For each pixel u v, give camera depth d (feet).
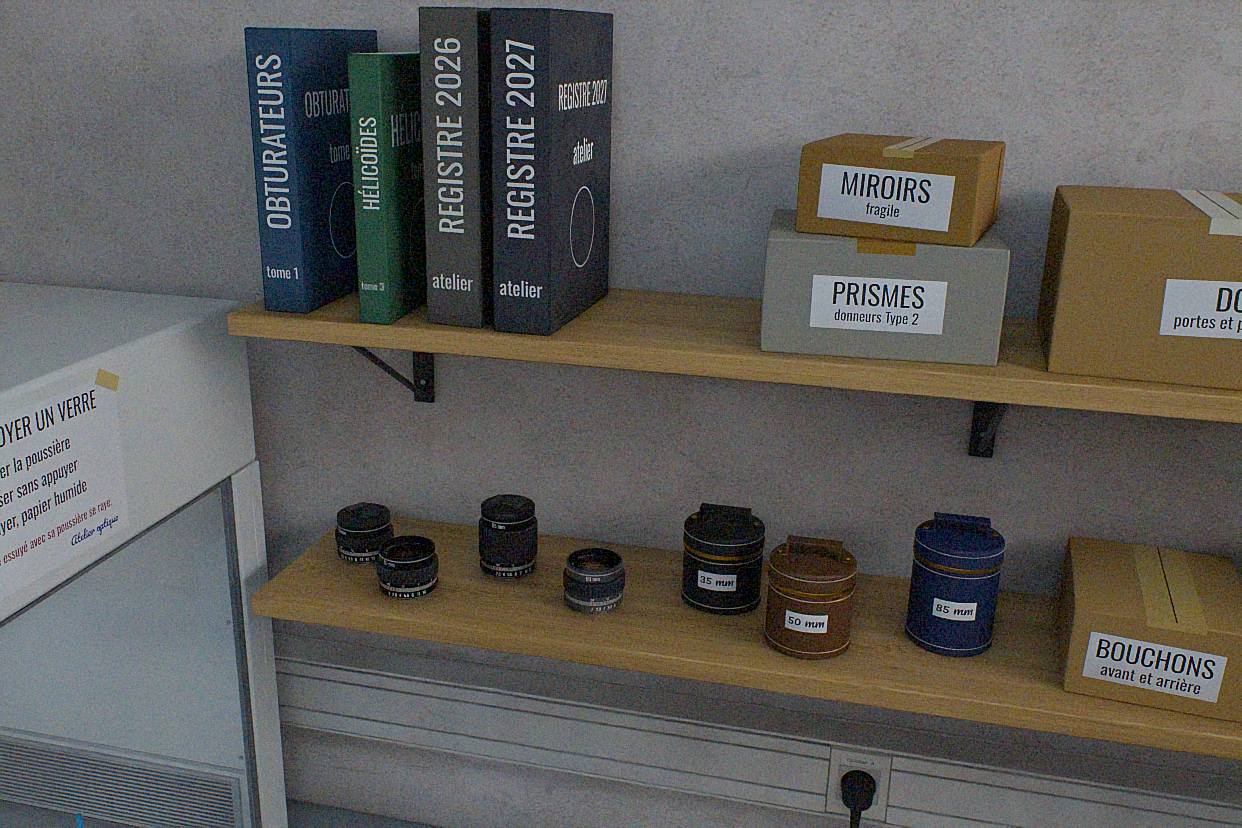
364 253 3.442
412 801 5.005
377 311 3.490
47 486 3.178
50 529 3.206
